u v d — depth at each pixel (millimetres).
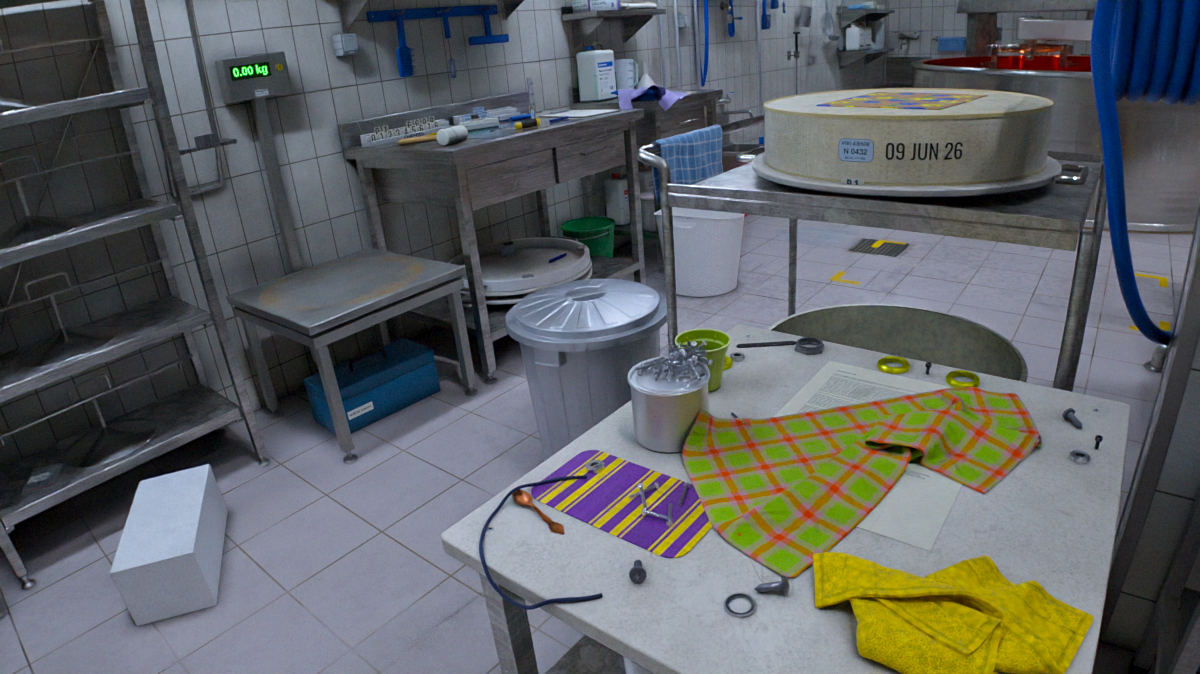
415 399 2563
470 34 3077
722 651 670
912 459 923
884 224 1214
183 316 2003
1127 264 1044
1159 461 1109
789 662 648
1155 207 3637
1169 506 1120
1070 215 1108
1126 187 3662
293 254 2562
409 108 2908
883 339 1966
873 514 838
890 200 1284
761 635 683
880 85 7476
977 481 870
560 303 1853
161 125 1794
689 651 674
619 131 3023
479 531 881
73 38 1878
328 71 2584
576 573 795
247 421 2158
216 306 2014
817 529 822
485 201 2491
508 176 2497
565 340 1736
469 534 876
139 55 2044
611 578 782
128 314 2080
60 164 1927
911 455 923
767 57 5297
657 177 1627
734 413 1100
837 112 1292
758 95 5287
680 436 997
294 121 2519
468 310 2864
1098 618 638
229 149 2348
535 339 1753
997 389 1085
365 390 2396
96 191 2028
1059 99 3709
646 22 3788
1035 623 640
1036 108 1188
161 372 2299
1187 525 1056
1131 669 1185
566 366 1779
